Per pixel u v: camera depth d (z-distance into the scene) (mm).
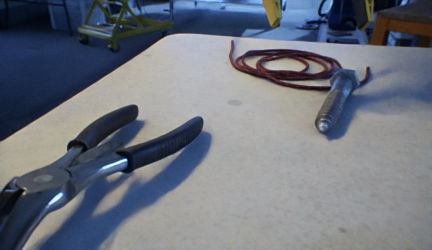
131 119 288
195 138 277
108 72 2680
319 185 228
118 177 230
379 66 452
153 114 313
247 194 217
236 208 206
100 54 3079
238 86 381
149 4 5456
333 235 190
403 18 1006
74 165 205
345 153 264
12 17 3893
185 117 310
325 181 232
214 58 470
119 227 191
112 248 178
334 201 215
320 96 361
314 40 3734
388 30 1040
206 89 370
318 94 366
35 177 180
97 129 243
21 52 3029
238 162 248
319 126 285
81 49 3188
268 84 388
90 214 199
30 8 4124
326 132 292
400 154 266
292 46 533
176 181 227
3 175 230
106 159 204
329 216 203
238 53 494
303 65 452
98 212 201
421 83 400
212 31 4011
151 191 218
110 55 3064
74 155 206
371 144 277
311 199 216
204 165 244
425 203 218
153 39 3605
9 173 232
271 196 216
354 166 249
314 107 336
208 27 4188
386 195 222
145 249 178
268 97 355
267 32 4031
